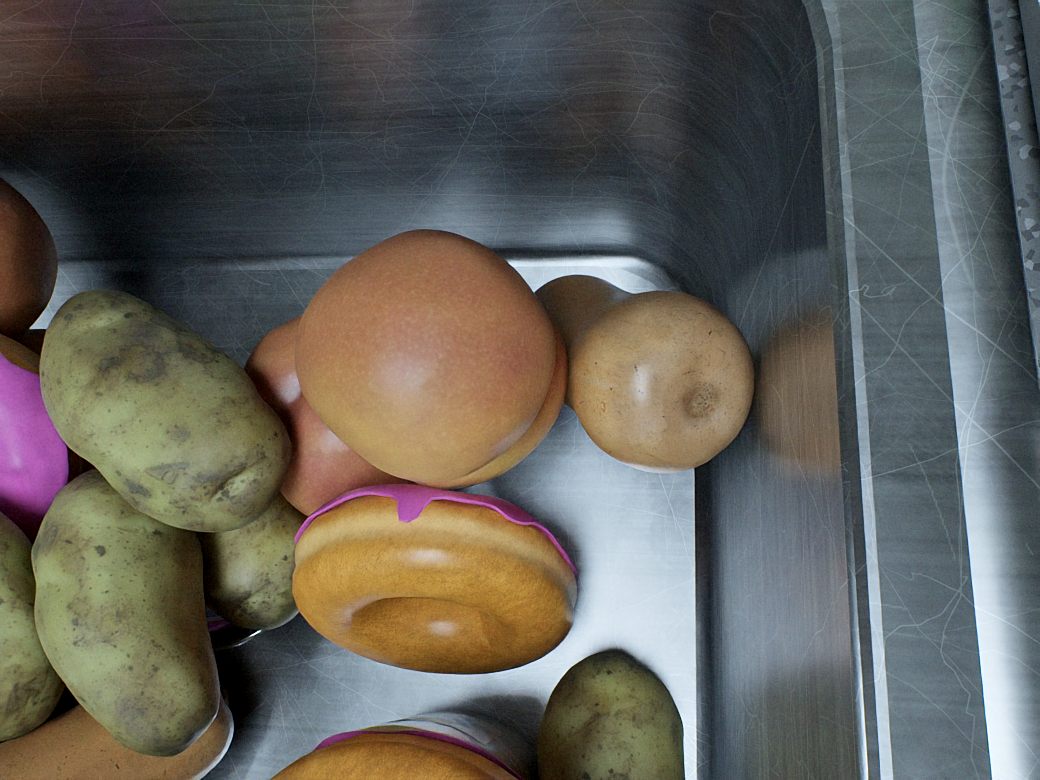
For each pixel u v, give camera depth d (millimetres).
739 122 253
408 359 208
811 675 180
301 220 361
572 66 264
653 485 338
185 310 393
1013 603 148
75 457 303
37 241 328
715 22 233
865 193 177
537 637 270
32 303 330
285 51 266
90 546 260
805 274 196
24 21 260
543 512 341
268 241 380
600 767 256
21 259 319
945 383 163
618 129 291
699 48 244
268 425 272
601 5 241
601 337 242
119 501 273
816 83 192
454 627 293
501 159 312
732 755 267
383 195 339
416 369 208
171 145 316
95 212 365
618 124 289
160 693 250
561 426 351
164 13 254
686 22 239
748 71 235
